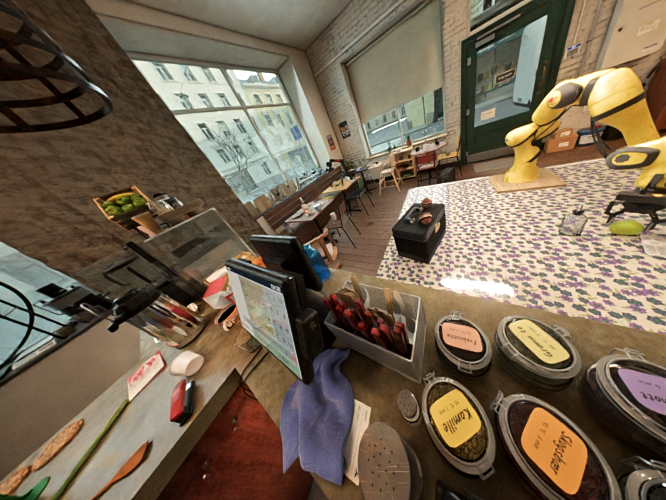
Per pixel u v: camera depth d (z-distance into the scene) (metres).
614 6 1.993
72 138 1.458
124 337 1.685
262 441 0.657
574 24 2.172
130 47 1.984
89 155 1.525
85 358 1.506
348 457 0.326
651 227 0.589
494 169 3.005
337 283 0.739
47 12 1.379
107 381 1.599
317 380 0.450
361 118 4.357
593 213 0.772
